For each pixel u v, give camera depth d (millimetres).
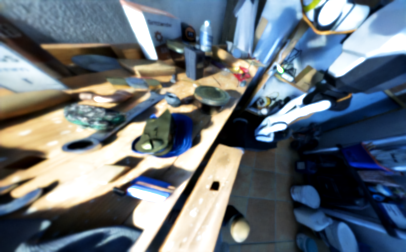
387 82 383
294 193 1028
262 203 887
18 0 185
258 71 1233
